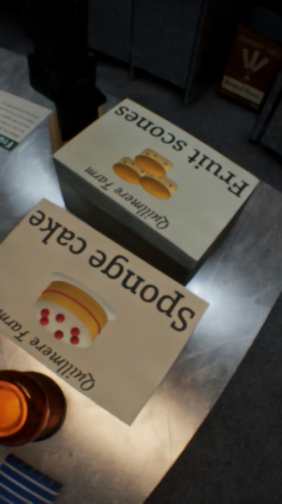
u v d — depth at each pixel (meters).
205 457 1.109
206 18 1.264
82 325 0.278
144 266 0.302
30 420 0.250
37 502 0.281
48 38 0.302
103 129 0.363
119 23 1.513
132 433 0.338
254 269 0.424
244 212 0.456
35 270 0.293
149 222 0.320
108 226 0.390
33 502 0.280
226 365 0.374
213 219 0.326
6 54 0.574
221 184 0.344
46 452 0.322
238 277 0.418
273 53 1.473
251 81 1.631
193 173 0.347
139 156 0.350
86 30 0.316
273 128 1.451
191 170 0.348
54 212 0.317
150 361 0.270
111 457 0.326
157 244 0.338
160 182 0.339
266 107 1.461
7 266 0.293
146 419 0.345
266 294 0.411
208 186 0.341
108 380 0.262
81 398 0.349
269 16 1.562
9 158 0.467
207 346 0.382
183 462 1.098
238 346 0.384
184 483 1.066
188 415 0.350
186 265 0.330
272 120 1.418
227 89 1.760
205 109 1.783
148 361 0.270
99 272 0.297
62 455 0.322
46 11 0.273
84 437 0.332
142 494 0.311
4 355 0.360
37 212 0.316
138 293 0.292
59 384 0.353
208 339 0.385
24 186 0.449
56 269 0.295
